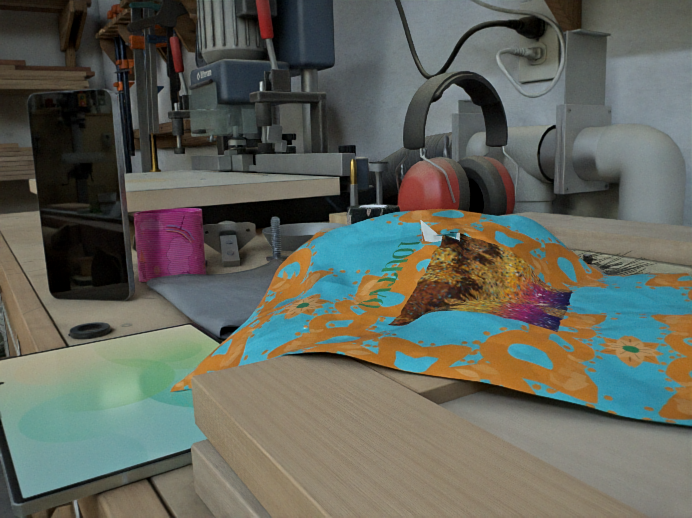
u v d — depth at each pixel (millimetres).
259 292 471
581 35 686
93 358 324
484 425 181
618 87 755
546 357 207
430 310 274
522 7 855
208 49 989
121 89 2498
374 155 1215
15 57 2902
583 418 183
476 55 950
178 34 1859
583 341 224
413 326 237
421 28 1049
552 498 131
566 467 156
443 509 129
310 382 202
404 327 238
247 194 751
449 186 640
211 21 971
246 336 269
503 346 214
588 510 126
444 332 228
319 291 292
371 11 1161
